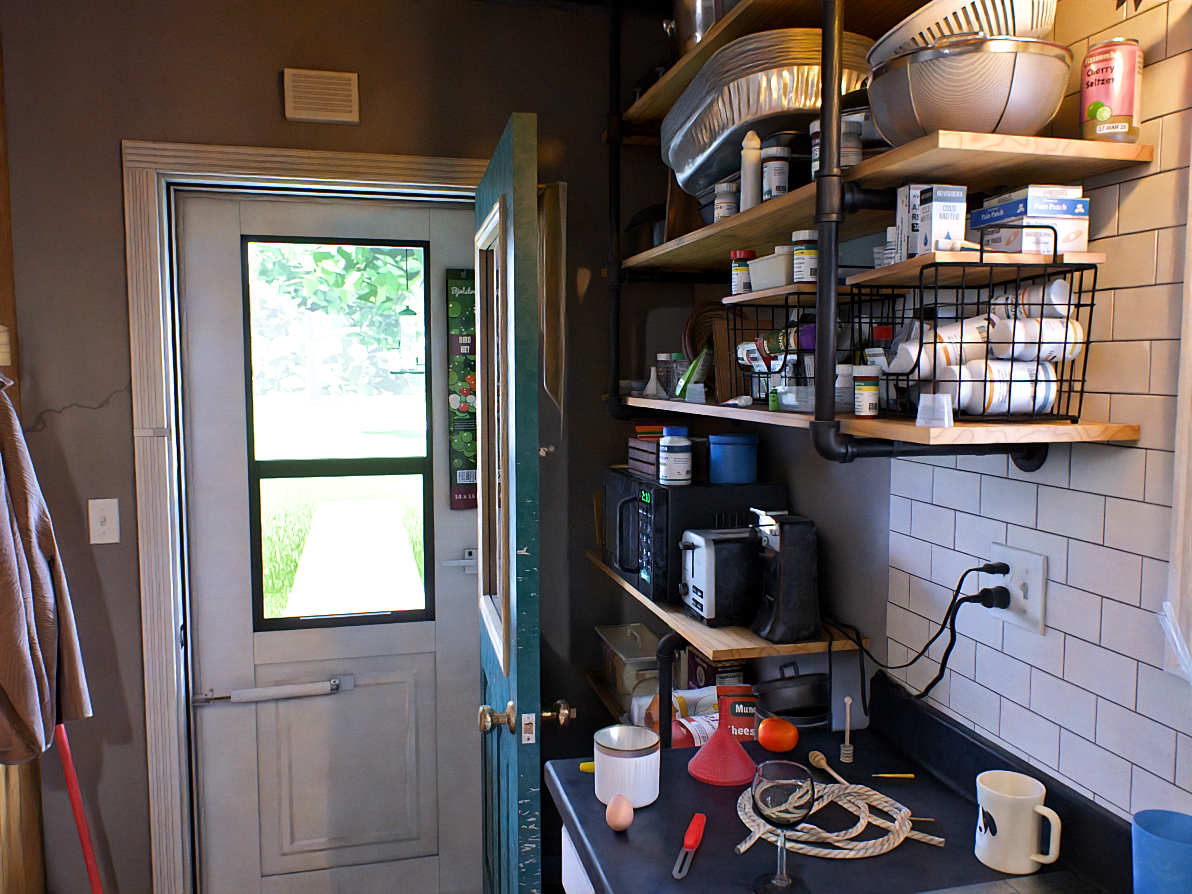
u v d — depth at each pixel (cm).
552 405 261.0
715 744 154.1
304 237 252.7
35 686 191.4
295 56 237.4
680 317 268.0
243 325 250.7
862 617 181.3
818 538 198.2
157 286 232.5
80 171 227.7
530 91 252.5
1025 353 114.4
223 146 233.6
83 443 232.8
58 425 231.1
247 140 236.3
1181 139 108.9
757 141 158.9
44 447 230.7
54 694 202.0
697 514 199.3
